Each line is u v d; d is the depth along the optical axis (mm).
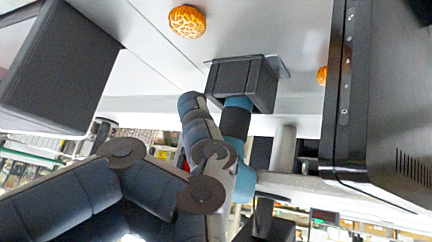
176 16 284
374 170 126
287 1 254
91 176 85
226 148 117
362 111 132
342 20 165
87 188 84
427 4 222
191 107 145
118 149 96
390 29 160
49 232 78
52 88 322
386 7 162
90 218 98
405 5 183
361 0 159
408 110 158
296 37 300
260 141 2468
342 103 144
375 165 127
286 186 336
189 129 130
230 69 358
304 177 330
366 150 124
